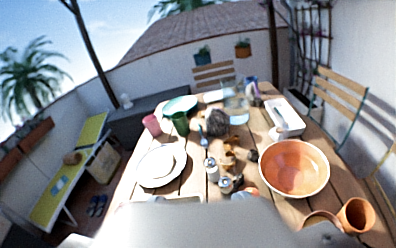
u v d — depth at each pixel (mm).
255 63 1765
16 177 827
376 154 651
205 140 593
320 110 1271
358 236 182
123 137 1777
